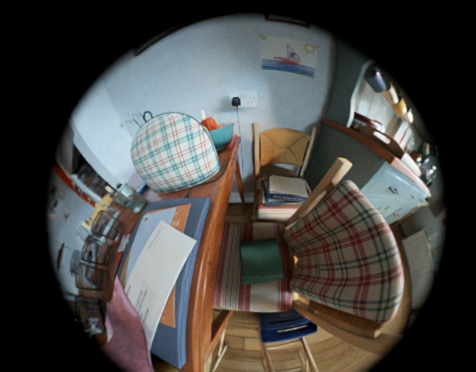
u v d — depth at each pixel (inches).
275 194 17.63
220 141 12.68
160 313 2.61
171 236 5.19
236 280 12.14
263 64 6.59
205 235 6.23
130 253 4.53
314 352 9.44
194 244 5.30
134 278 3.50
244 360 11.23
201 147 7.49
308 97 10.84
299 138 17.51
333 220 6.38
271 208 18.71
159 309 2.73
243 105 13.60
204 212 6.64
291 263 14.06
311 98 10.83
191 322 3.17
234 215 41.04
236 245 15.23
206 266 5.66
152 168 6.91
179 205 6.97
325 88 7.89
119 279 3.35
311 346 11.27
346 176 12.08
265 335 12.61
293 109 13.88
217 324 7.59
